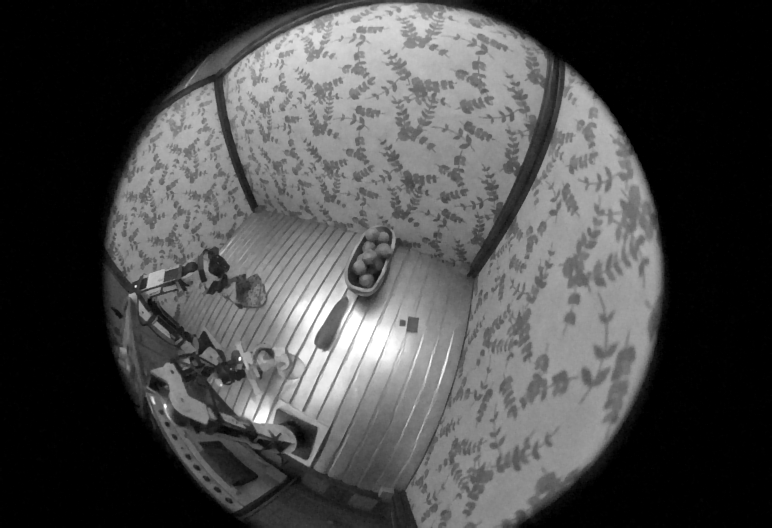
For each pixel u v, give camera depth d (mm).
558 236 221
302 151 559
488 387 308
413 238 749
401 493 267
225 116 384
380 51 197
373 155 509
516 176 372
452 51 149
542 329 217
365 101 354
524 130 253
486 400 287
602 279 101
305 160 594
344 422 438
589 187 118
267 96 340
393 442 405
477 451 198
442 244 711
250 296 638
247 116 417
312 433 381
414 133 406
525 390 191
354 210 741
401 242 794
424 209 615
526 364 223
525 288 316
